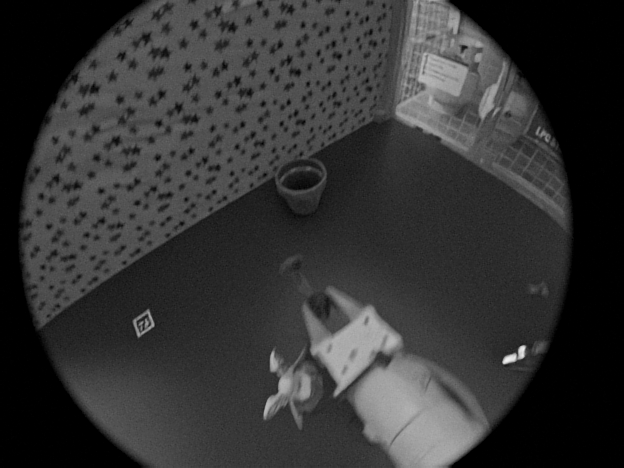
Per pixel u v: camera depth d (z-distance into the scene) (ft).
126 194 1.892
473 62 3.063
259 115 2.173
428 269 1.960
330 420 1.471
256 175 2.627
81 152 1.483
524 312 1.646
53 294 1.966
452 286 1.854
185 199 2.285
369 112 3.048
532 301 1.677
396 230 2.203
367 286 1.947
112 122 1.499
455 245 2.046
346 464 1.314
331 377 1.617
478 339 1.609
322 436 1.423
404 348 1.658
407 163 2.664
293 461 1.357
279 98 2.174
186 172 2.110
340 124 2.883
